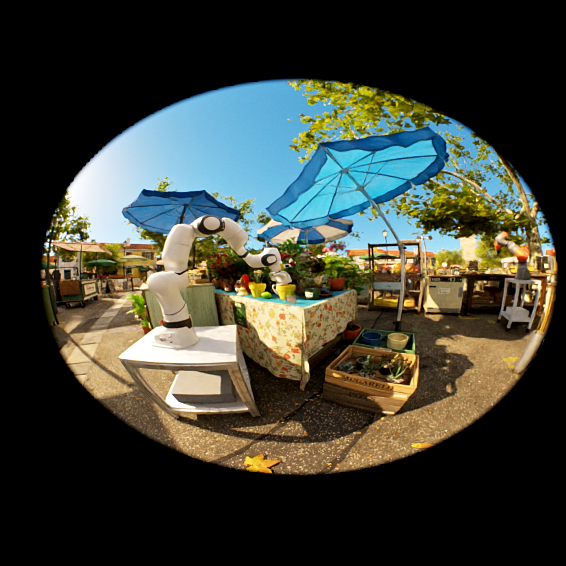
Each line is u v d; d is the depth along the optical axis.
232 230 0.623
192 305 0.862
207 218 0.479
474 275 1.414
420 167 0.799
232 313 0.962
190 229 0.488
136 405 0.249
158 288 0.379
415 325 1.590
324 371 0.913
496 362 0.399
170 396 0.379
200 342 0.518
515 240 1.885
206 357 0.408
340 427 0.355
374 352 0.726
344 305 0.945
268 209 0.962
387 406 0.392
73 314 0.966
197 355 0.411
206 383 0.499
